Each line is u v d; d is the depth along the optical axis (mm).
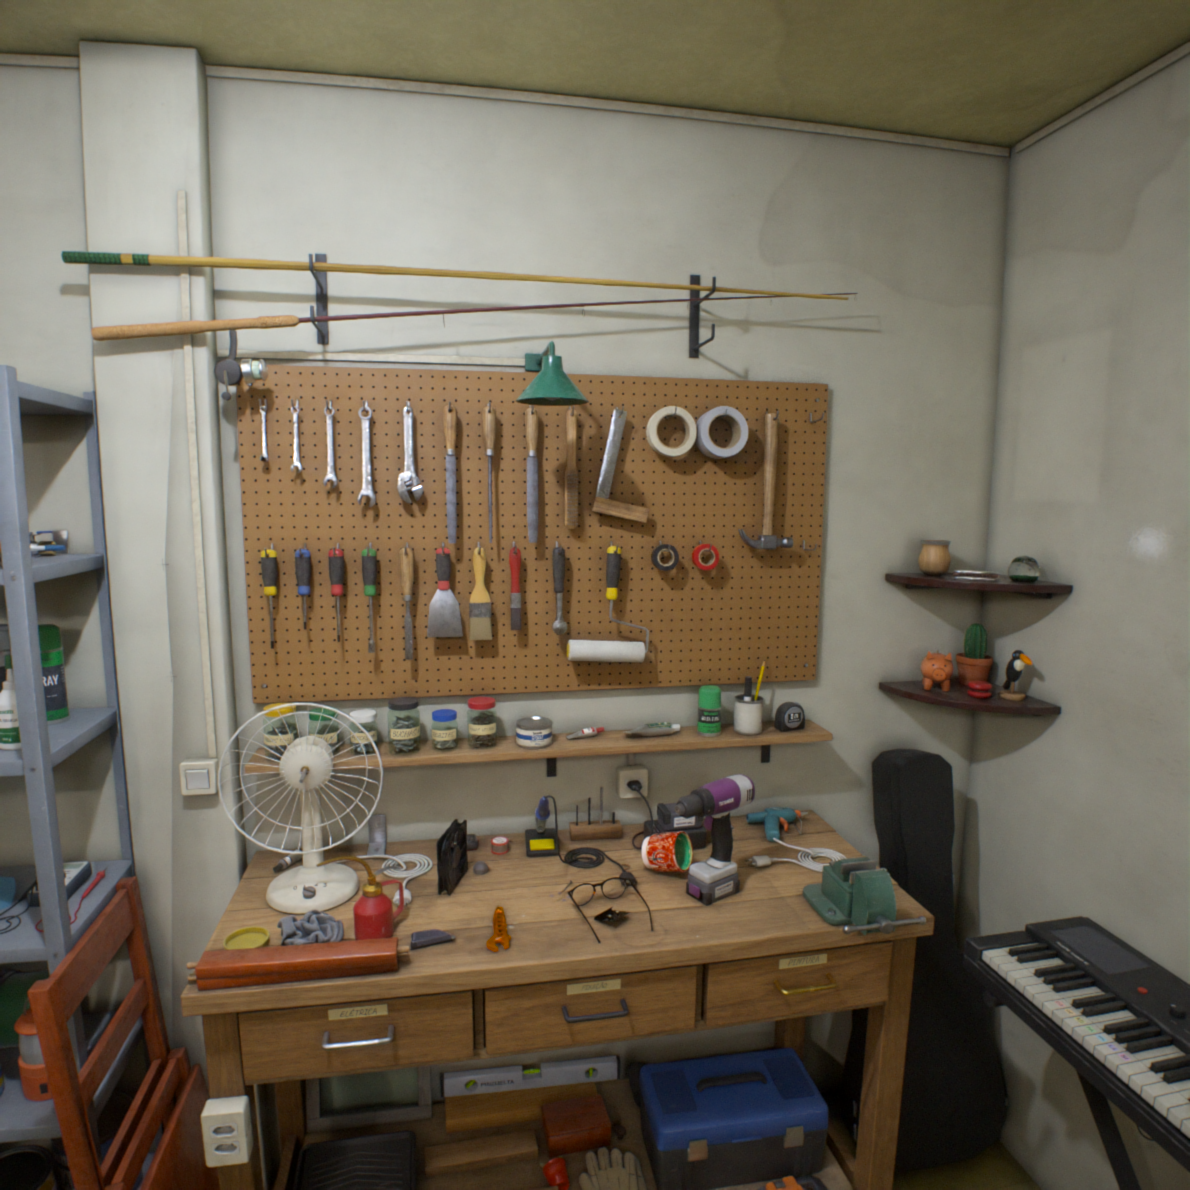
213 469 1563
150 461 1534
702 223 1751
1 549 1251
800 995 1467
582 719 1860
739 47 1461
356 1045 1270
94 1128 1431
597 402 1741
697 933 1436
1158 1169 1495
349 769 1770
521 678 1795
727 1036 2063
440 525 1713
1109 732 1630
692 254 1757
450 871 1574
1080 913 1709
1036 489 1828
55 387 1548
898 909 1516
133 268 1480
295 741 1554
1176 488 1462
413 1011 1322
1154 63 1451
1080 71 1504
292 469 1603
